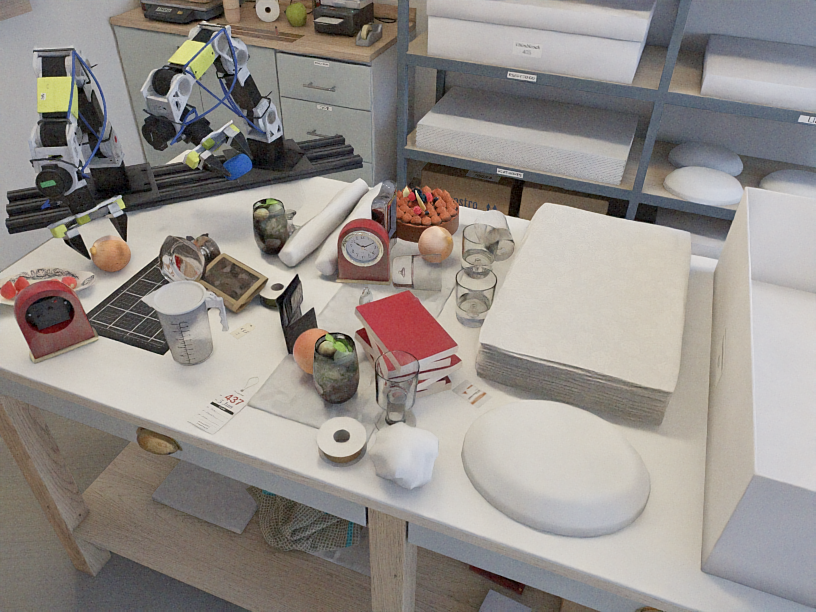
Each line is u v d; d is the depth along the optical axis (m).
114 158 1.637
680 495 1.018
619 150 2.589
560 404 1.089
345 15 2.763
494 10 2.367
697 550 0.945
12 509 2.000
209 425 1.108
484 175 2.936
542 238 1.426
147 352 1.249
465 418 1.134
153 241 1.548
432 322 1.180
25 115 2.730
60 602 1.777
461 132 2.710
